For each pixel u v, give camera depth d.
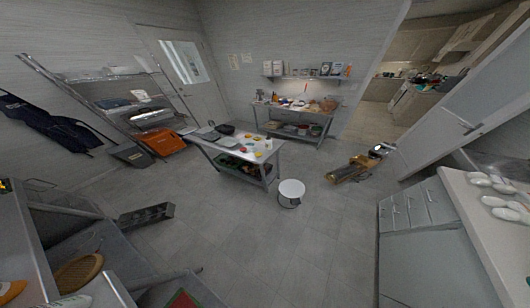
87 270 0.901
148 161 2.052
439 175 0.813
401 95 3.264
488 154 0.987
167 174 1.929
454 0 2.195
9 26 1.055
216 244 1.184
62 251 0.977
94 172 1.806
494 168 0.997
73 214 1.014
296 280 0.980
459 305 0.491
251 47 2.029
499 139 1.181
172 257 1.114
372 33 1.380
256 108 2.962
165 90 2.067
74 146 1.515
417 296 0.633
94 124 1.627
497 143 1.181
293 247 1.151
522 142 1.026
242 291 0.941
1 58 1.079
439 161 1.683
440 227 0.706
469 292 0.484
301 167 1.980
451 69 2.987
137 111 1.763
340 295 0.914
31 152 1.362
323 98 2.119
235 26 1.911
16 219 0.656
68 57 1.310
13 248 0.553
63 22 1.219
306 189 1.650
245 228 1.289
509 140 1.109
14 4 1.038
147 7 1.580
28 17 1.095
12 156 1.289
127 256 0.960
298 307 0.875
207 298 0.781
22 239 0.580
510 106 0.890
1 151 1.236
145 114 1.700
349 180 1.751
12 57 1.109
